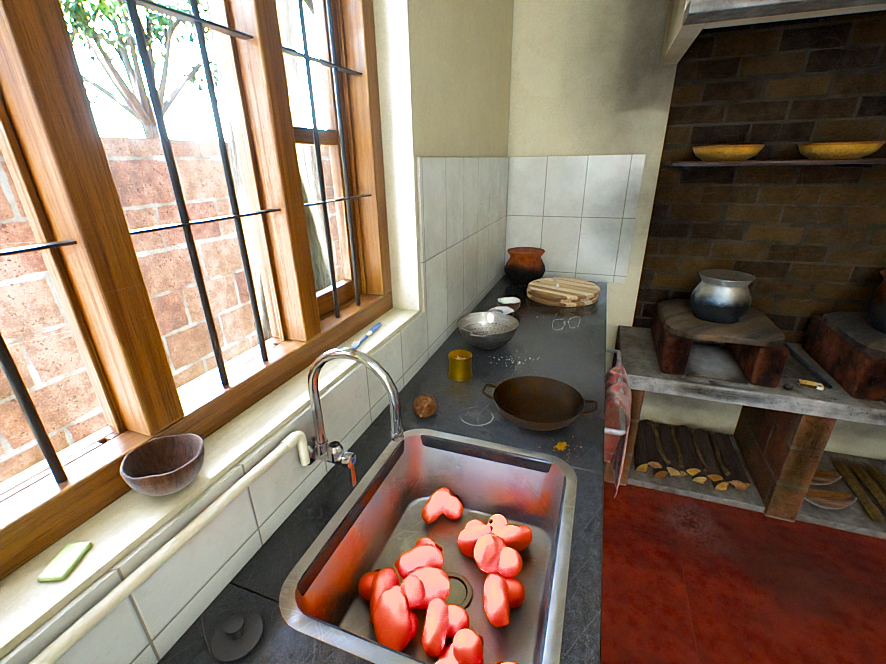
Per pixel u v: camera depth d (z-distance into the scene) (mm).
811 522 1827
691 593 1547
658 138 1975
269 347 939
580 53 1958
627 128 2003
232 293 2288
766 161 1642
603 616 1475
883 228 1808
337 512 816
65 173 494
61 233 530
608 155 2063
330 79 1040
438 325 1493
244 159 837
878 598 1517
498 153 2044
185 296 2025
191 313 2067
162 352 634
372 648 587
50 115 474
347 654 581
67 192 499
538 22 1970
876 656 1343
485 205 1895
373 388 1081
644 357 1967
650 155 2011
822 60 1684
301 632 610
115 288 561
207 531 630
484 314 1608
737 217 1974
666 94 1904
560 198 2211
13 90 466
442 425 1079
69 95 489
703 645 1382
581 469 921
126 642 530
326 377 929
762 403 1670
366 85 1071
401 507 1046
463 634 710
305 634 607
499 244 2260
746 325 1753
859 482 2004
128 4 556
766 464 1915
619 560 1679
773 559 1670
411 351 1289
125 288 573
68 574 489
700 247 2072
